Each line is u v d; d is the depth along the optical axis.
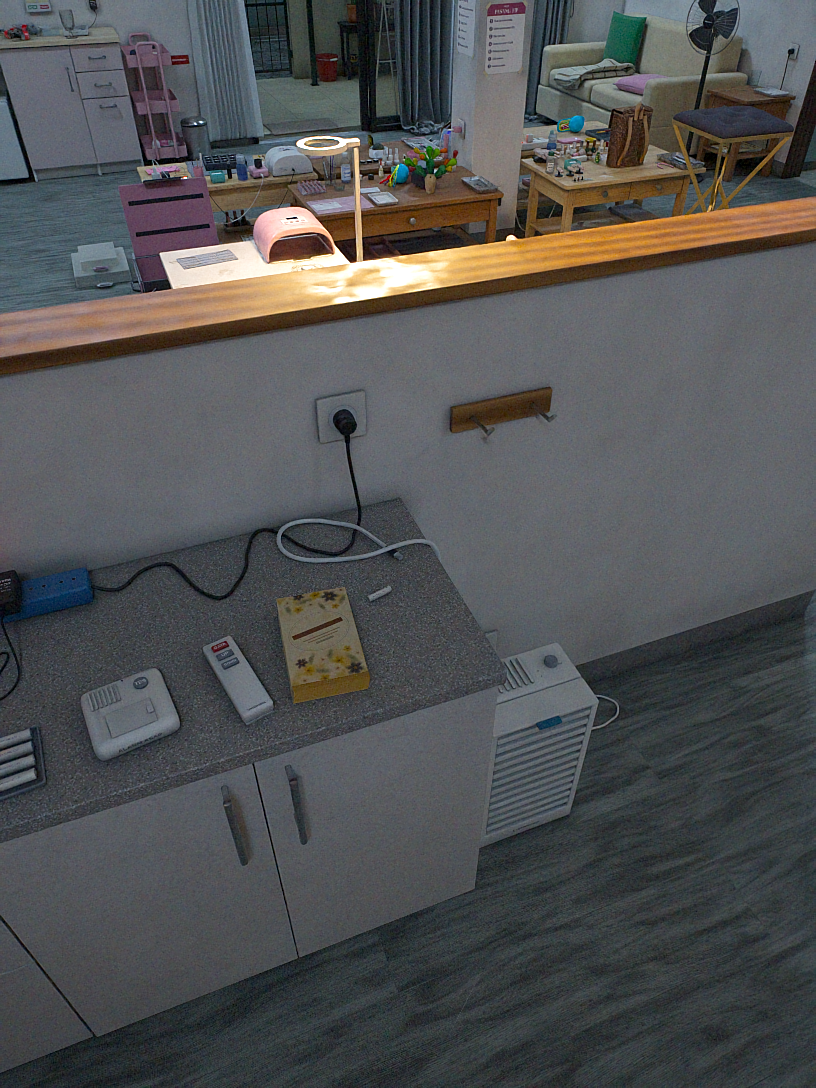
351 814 1.261
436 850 1.452
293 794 1.087
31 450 1.136
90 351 1.064
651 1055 1.461
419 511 1.495
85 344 1.058
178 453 1.228
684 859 1.751
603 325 1.378
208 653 1.133
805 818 1.826
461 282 1.216
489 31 3.861
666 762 1.941
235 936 1.374
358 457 1.362
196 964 1.385
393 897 1.510
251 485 1.316
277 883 1.312
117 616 1.221
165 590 1.265
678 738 1.995
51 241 4.678
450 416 1.376
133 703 1.054
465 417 1.378
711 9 4.931
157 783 1.004
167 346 1.099
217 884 1.244
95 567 1.304
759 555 2.039
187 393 1.170
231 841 1.182
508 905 1.673
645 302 1.381
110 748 1.006
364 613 1.226
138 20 5.584
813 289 1.512
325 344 1.203
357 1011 1.517
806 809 1.844
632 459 1.625
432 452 1.416
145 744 1.035
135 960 1.298
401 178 4.021
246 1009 1.520
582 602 1.879
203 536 1.345
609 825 1.813
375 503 1.440
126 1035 1.486
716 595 2.084
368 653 1.163
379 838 1.344
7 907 1.080
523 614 1.822
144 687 1.074
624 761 1.943
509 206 4.480
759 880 1.714
